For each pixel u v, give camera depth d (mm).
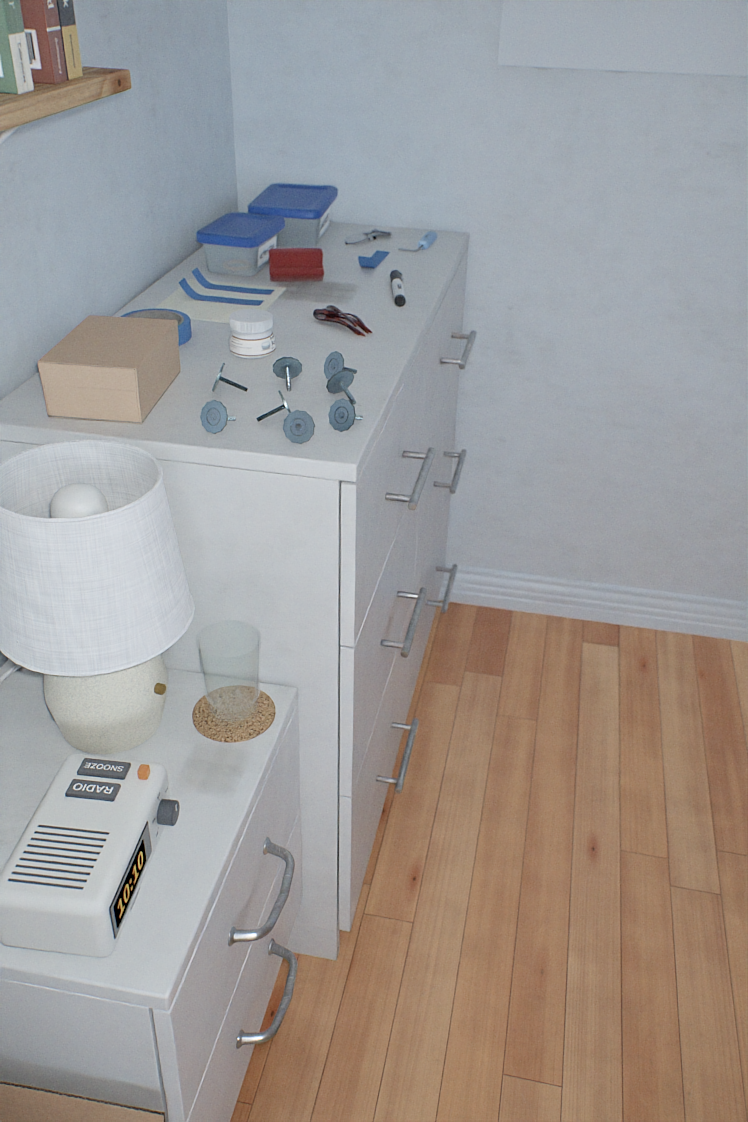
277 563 1173
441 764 1916
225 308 1494
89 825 961
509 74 1775
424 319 1486
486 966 1550
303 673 1255
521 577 2309
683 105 1748
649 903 1658
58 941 912
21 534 959
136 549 995
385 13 1763
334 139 1890
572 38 1727
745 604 2235
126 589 1001
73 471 1108
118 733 1124
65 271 1350
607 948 1583
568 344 2008
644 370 2005
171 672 1280
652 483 2131
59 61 922
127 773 1020
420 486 1325
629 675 2160
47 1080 1015
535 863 1721
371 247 1804
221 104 1837
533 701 2078
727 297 1901
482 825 1789
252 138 1918
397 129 1858
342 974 1531
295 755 1297
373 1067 1411
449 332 1791
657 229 1861
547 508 2211
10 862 924
